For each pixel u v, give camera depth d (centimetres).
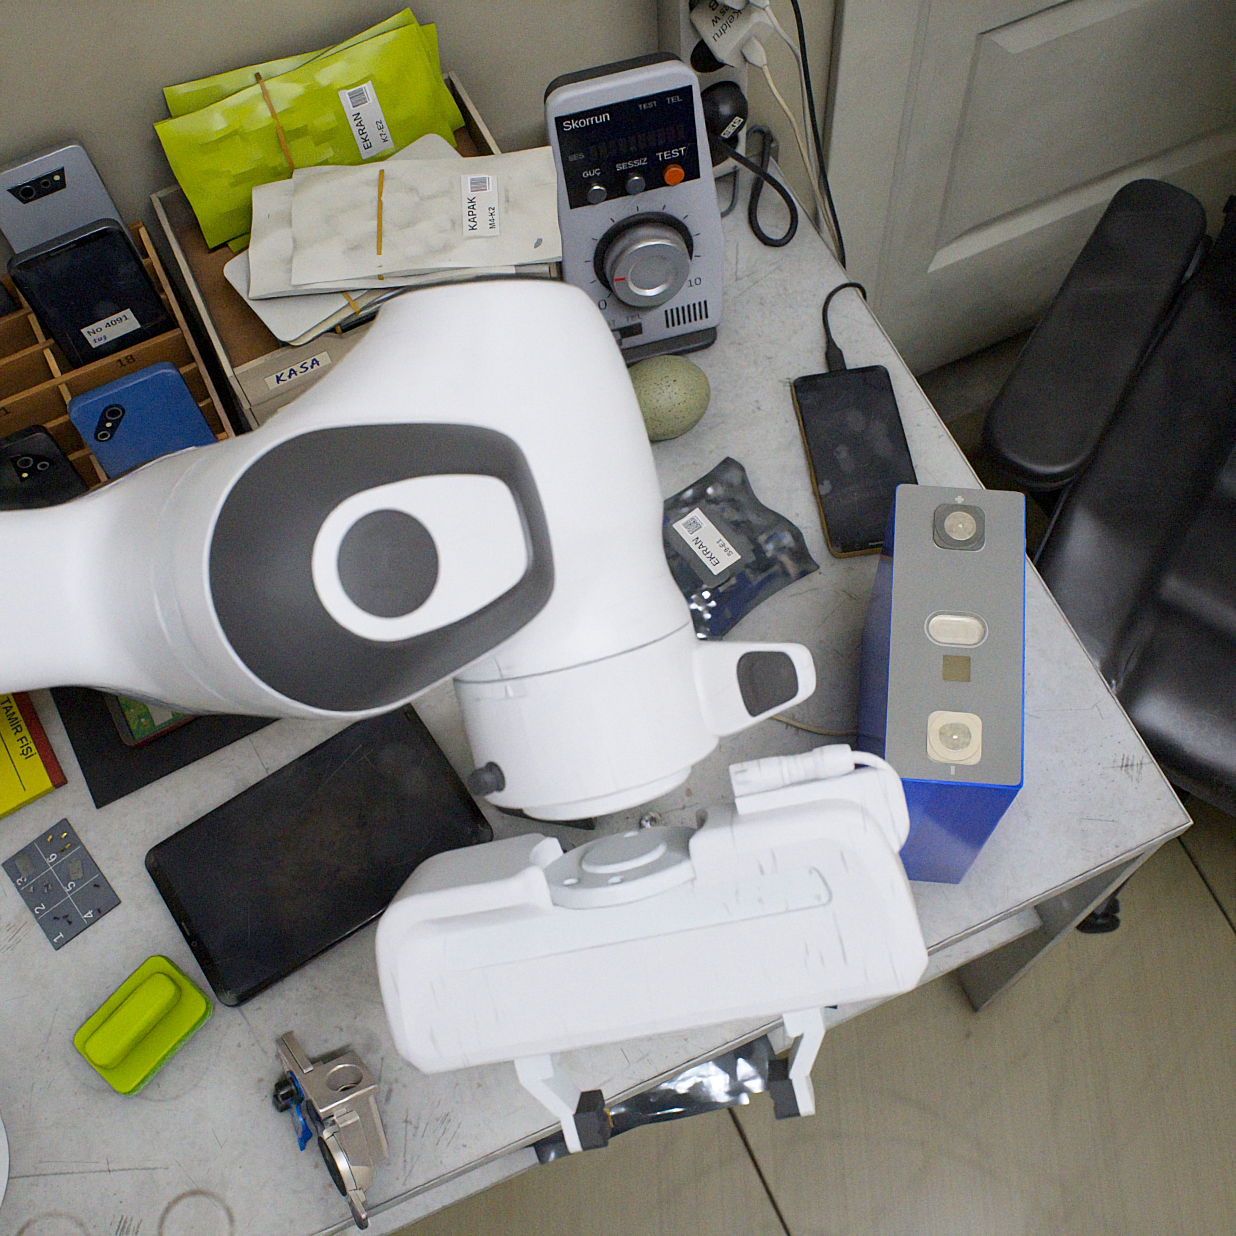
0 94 86.6
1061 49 136.1
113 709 102.8
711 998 54.3
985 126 142.5
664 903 54.0
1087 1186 157.6
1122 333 118.0
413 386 46.7
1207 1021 163.1
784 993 53.9
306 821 99.0
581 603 49.7
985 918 94.5
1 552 49.7
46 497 96.5
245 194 95.0
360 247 90.4
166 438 96.5
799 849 52.7
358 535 43.5
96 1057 91.4
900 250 143.1
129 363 99.6
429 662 45.3
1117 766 97.6
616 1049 93.1
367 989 95.5
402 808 98.9
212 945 96.2
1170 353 132.1
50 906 98.7
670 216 101.6
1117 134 152.8
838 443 106.9
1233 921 167.0
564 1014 55.1
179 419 95.6
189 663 47.0
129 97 90.9
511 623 47.1
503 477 45.9
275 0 89.2
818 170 127.1
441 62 99.1
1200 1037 162.5
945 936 94.3
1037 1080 162.1
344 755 100.6
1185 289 134.9
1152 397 130.9
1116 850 95.6
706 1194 160.1
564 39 101.9
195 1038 95.0
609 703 50.0
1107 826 96.2
